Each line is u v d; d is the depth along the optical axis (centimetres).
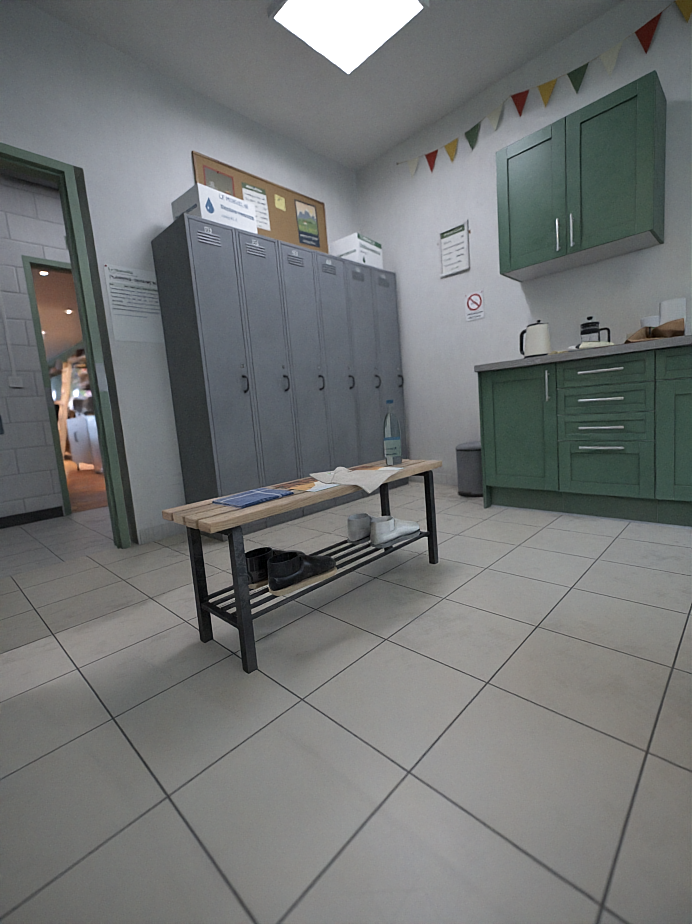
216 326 236.2
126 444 245.5
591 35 247.3
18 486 332.9
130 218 245.1
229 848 70.9
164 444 261.1
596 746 85.0
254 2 218.1
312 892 63.6
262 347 258.2
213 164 279.6
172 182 262.0
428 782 79.8
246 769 86.0
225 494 242.2
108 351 241.8
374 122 314.5
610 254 247.7
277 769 85.4
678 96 225.2
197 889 65.4
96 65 232.2
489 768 81.8
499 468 260.3
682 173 227.8
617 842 67.3
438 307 338.2
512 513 253.8
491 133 292.4
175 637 140.4
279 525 269.0
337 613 147.4
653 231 216.7
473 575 169.8
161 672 121.5
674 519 207.6
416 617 140.3
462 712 96.6
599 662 110.5
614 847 66.6
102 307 238.3
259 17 226.2
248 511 116.7
